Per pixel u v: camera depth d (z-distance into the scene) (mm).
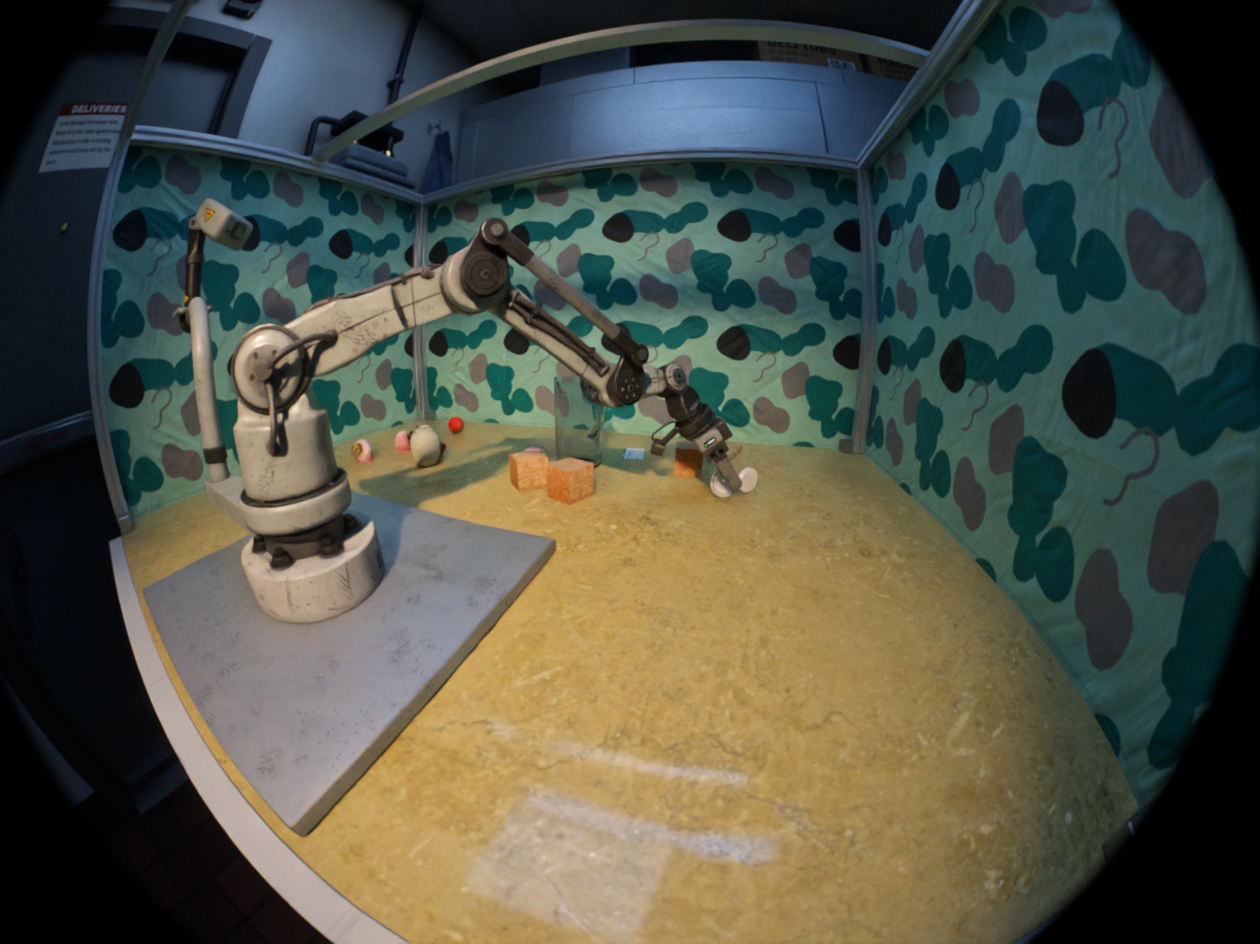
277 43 421
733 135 1060
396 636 236
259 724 119
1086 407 153
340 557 255
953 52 179
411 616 261
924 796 96
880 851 76
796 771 146
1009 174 200
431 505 512
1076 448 166
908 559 349
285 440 222
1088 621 108
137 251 239
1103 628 87
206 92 330
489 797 137
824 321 759
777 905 66
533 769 160
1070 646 119
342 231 718
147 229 245
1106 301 112
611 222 841
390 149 954
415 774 141
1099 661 77
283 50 458
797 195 706
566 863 102
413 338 1039
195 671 126
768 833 110
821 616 285
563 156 1304
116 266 203
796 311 774
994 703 133
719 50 1278
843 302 736
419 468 665
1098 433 137
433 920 55
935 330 452
